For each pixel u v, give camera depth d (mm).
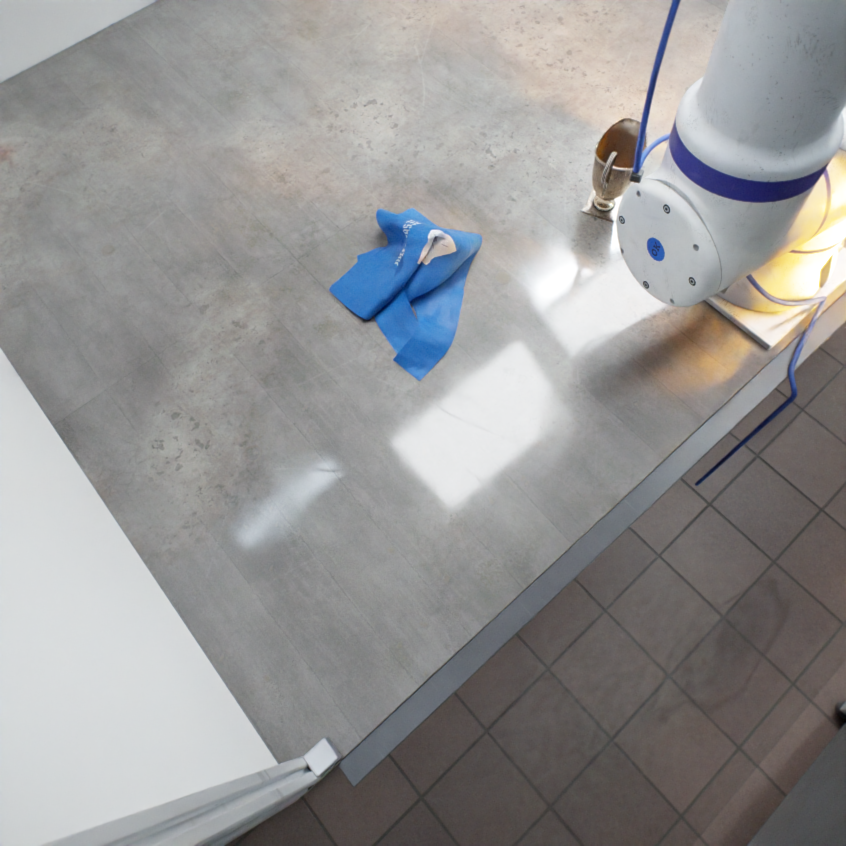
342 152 1112
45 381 948
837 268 967
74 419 921
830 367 1843
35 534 577
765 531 1660
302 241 1037
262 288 1003
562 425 892
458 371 932
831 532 1654
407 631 788
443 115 1140
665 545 1655
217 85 1191
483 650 779
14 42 1183
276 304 990
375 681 767
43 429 860
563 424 892
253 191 1083
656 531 1670
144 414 921
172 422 914
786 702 1498
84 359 961
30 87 1206
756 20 531
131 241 1049
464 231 1034
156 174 1107
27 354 968
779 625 1567
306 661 778
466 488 860
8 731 347
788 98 560
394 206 1060
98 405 929
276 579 820
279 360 949
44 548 572
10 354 969
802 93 554
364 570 820
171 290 1007
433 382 926
